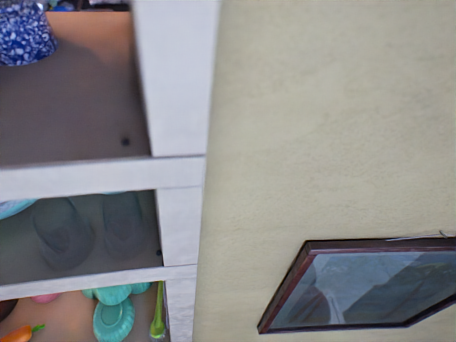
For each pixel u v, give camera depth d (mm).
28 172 274
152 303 974
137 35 198
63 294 993
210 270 589
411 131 341
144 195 534
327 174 391
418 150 366
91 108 322
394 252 560
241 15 229
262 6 225
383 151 363
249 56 255
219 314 790
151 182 303
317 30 243
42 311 963
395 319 885
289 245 536
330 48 256
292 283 615
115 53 402
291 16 233
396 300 763
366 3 231
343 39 251
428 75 286
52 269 450
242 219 460
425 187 425
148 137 293
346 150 358
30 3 373
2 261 460
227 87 277
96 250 468
